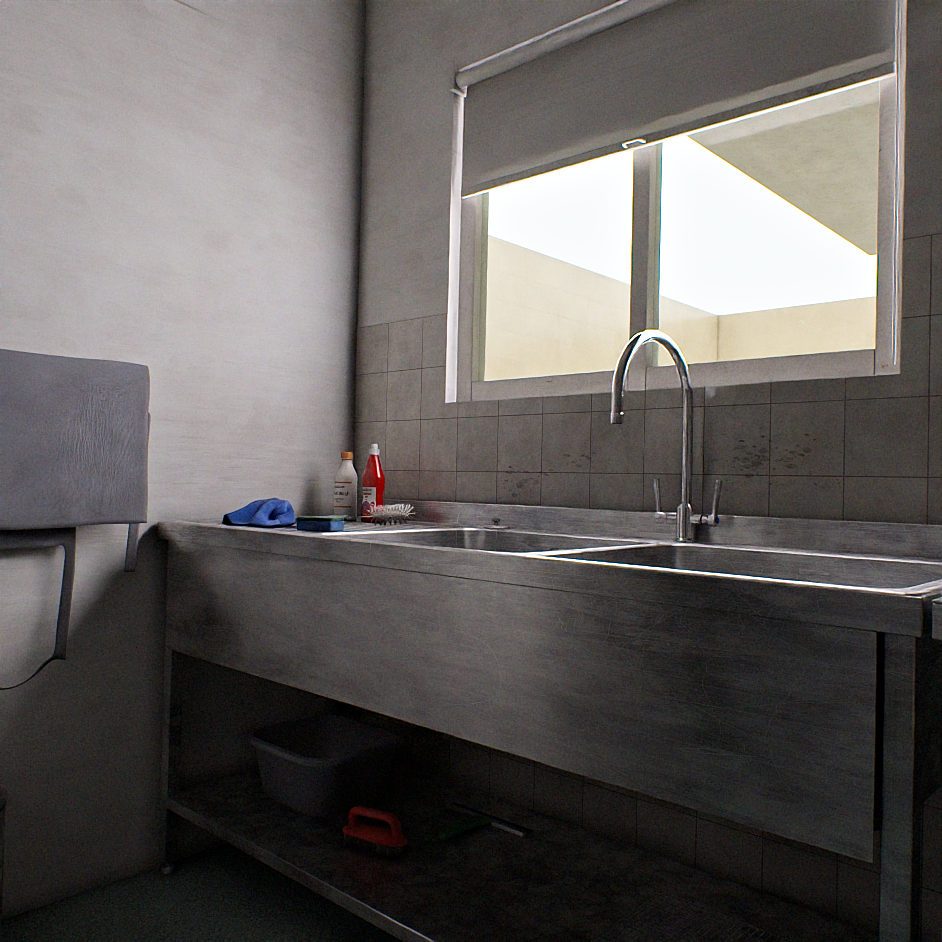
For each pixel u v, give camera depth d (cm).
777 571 164.1
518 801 218.7
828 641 104.4
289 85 248.6
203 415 228.8
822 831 104.3
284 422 248.1
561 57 219.7
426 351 246.4
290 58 248.7
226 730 234.6
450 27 243.8
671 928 157.3
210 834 231.2
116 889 207.6
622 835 197.6
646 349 202.0
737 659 112.3
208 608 201.7
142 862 216.9
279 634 182.0
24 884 195.9
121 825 212.8
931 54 157.8
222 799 214.7
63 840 202.4
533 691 135.2
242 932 189.4
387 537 196.5
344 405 264.5
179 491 223.8
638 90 203.1
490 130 235.1
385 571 159.7
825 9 173.6
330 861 181.4
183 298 224.2
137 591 215.5
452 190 242.2
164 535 215.8
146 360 216.8
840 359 171.3
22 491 186.4
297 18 250.5
